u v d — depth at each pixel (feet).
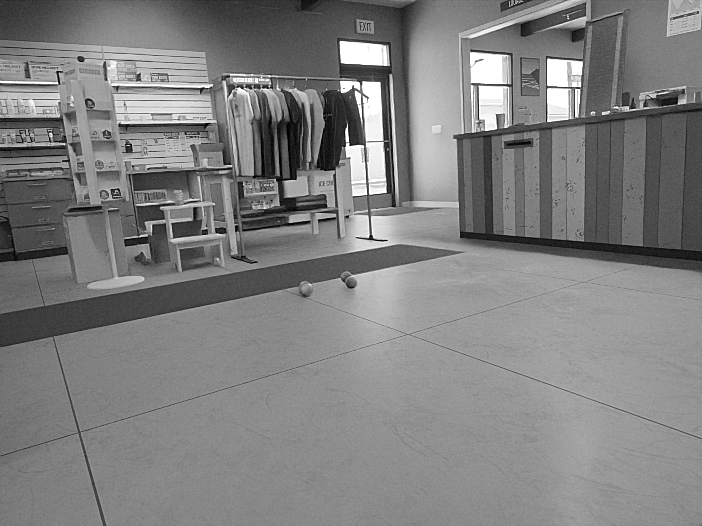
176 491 3.788
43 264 16.180
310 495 3.625
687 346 5.806
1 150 18.109
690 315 6.851
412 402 4.931
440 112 25.515
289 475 3.884
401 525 3.256
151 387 5.759
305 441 4.359
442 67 24.922
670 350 5.728
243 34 22.366
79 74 10.937
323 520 3.356
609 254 11.264
